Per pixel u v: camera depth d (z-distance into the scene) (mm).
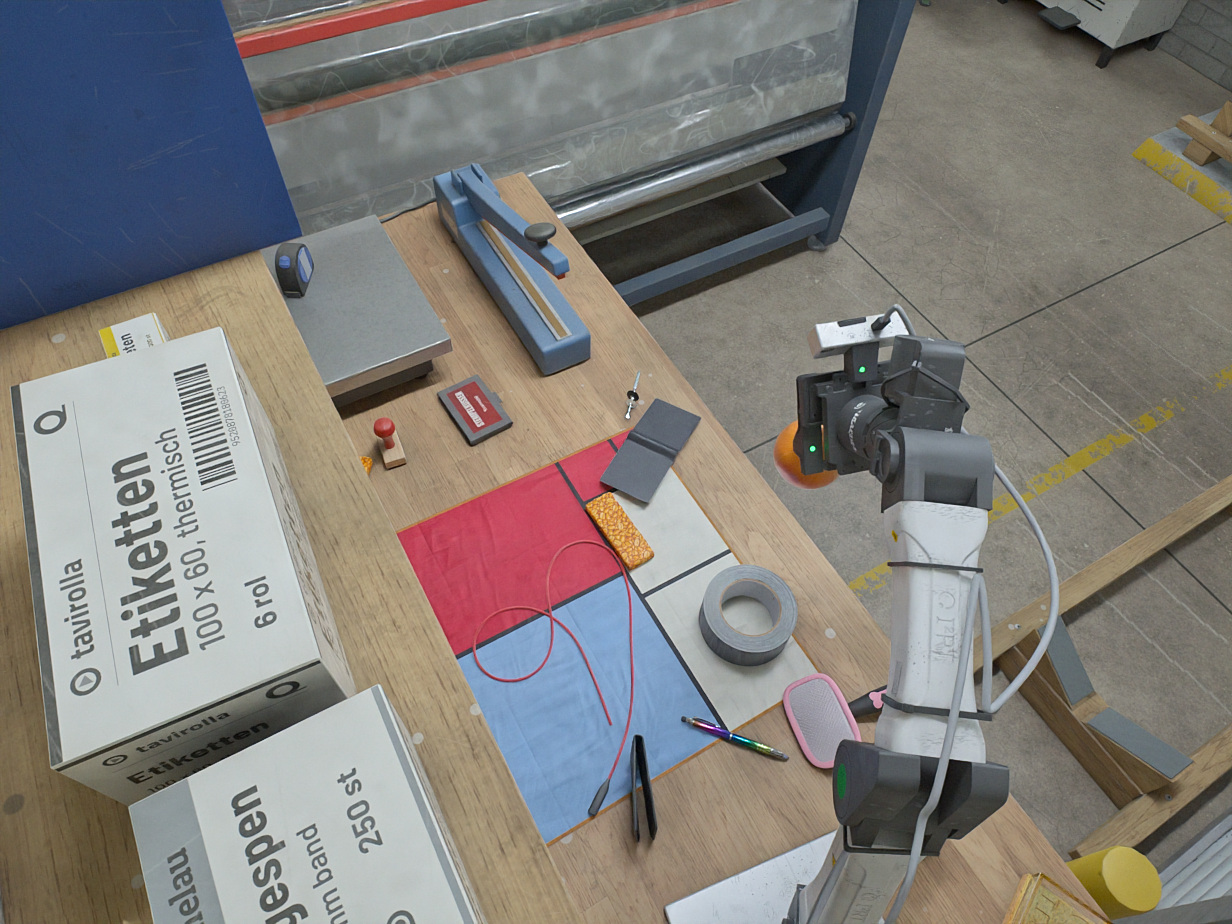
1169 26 3623
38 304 654
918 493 618
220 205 671
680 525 1202
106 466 460
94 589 419
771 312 2681
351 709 411
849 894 696
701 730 1036
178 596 419
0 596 529
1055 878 959
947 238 2930
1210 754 1822
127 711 386
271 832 378
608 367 1367
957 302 2748
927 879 952
